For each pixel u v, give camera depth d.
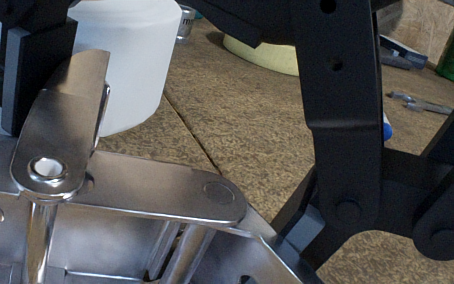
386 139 0.255
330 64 0.060
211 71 0.299
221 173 0.179
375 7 0.058
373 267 0.140
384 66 0.517
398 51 0.596
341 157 0.068
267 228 0.084
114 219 0.097
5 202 0.091
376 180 0.066
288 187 0.179
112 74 0.164
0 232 0.096
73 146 0.081
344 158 0.068
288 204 0.097
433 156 0.076
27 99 0.115
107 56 0.127
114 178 0.079
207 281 0.104
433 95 0.447
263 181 0.178
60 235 0.098
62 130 0.085
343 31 0.054
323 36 0.056
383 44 0.631
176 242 0.133
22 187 0.068
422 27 0.705
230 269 0.097
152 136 0.192
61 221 0.096
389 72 0.489
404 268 0.143
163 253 0.099
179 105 0.231
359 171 0.067
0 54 0.113
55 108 0.092
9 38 0.102
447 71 0.599
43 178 0.070
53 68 0.118
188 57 0.317
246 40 0.070
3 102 0.116
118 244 0.102
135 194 0.076
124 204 0.073
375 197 0.067
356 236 0.156
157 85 0.198
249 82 0.297
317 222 0.078
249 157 0.195
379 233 0.161
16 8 0.095
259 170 0.186
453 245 0.061
